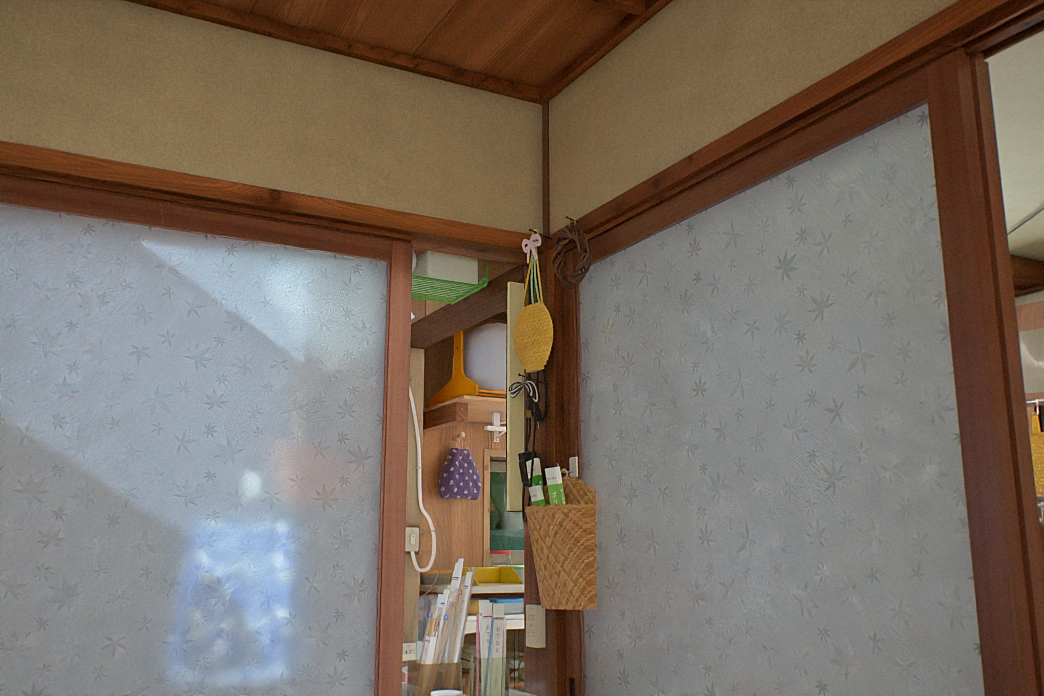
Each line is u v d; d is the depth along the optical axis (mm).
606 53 2211
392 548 2080
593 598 2043
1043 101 2022
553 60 2302
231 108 2070
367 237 2189
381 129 2233
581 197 2253
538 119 2453
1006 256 1346
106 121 1939
